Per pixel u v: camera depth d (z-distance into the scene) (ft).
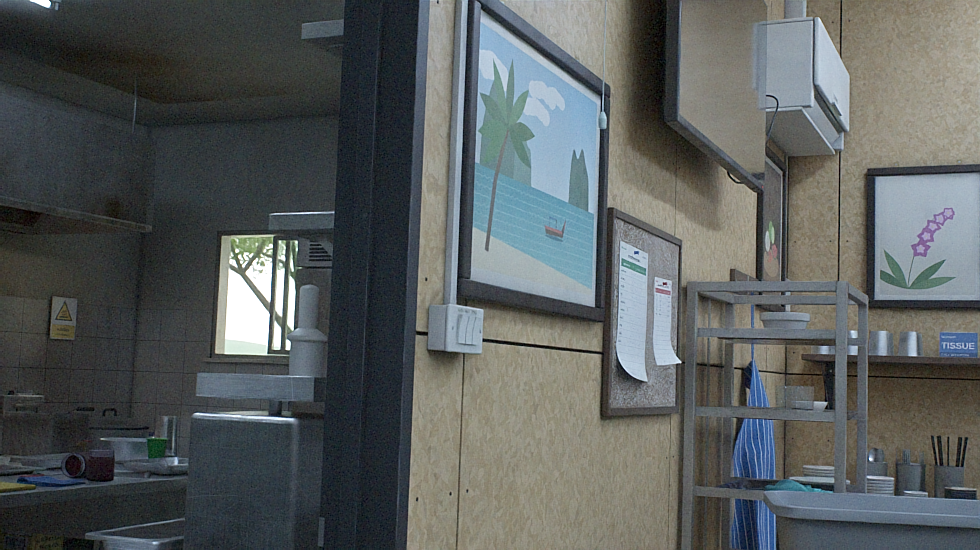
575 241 7.459
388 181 5.533
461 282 5.860
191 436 6.768
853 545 7.132
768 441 11.947
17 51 19.436
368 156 5.546
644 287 8.787
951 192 13.772
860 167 14.261
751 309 12.026
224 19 17.243
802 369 14.310
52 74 20.893
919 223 13.885
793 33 12.179
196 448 6.741
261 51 18.892
